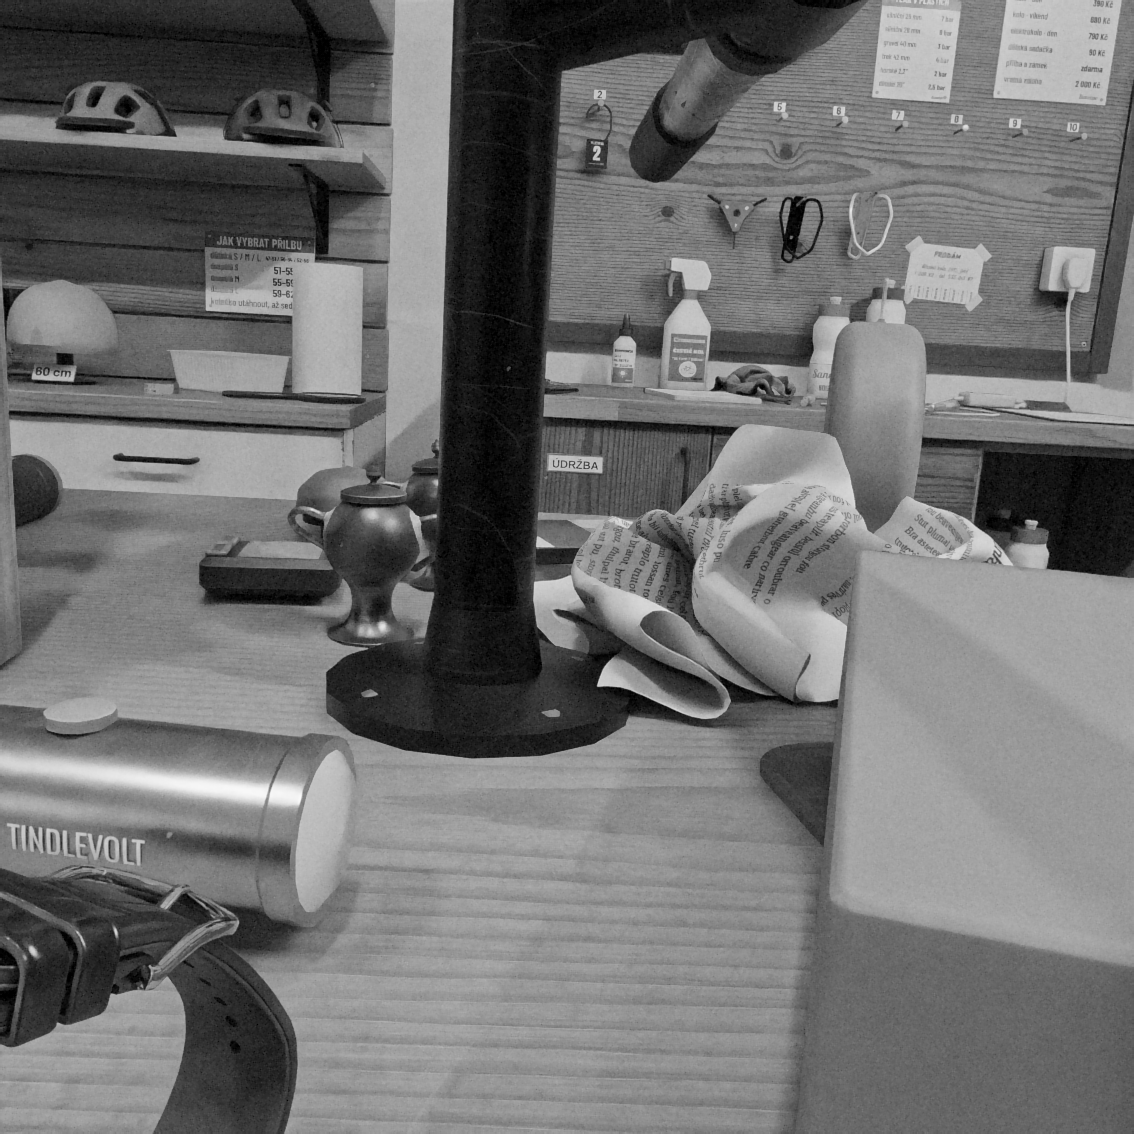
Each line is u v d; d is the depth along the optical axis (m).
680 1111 0.146
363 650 0.326
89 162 1.882
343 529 0.342
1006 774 0.136
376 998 0.167
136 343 2.049
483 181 0.263
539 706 0.280
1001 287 2.078
